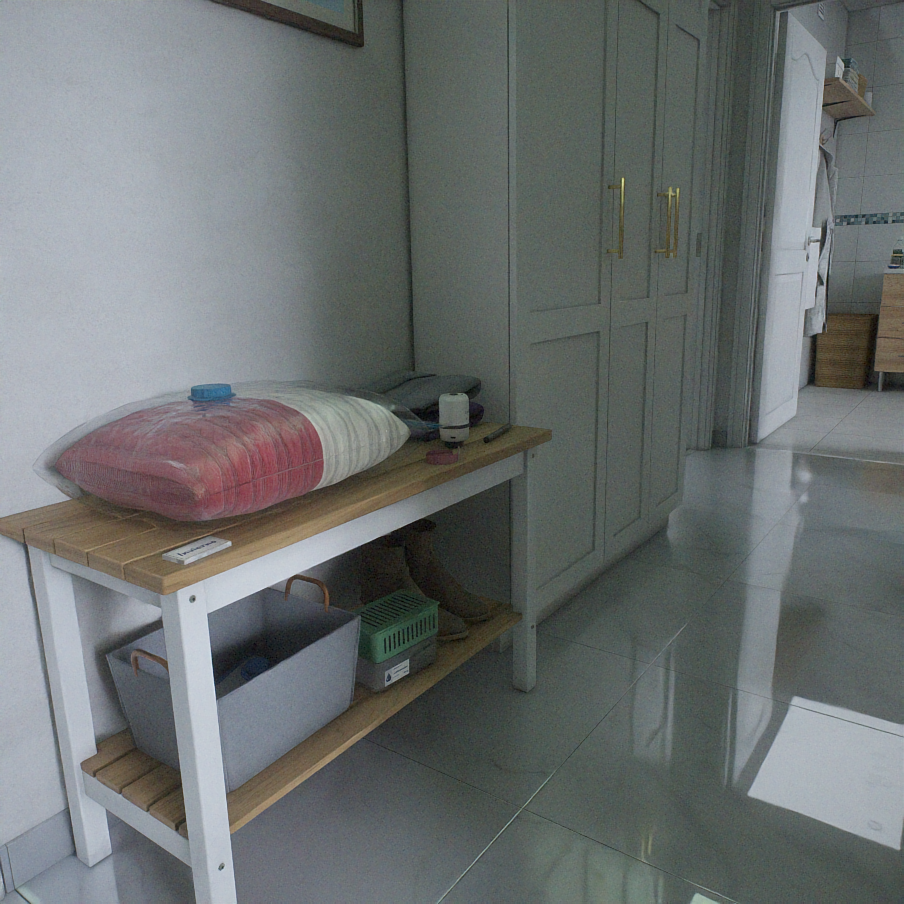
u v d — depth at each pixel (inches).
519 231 65.48
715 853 49.60
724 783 56.20
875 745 60.15
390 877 48.27
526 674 67.98
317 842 51.35
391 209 69.62
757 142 141.76
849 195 223.79
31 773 48.40
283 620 56.21
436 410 64.14
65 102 45.23
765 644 76.24
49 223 45.31
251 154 56.43
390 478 50.72
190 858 42.17
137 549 38.81
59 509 45.70
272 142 57.86
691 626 80.33
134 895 47.34
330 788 56.64
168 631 37.99
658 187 88.97
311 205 61.76
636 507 96.20
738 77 141.84
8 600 45.96
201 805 39.62
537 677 71.15
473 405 65.53
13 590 46.13
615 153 78.76
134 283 50.13
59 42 44.56
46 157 44.73
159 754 47.38
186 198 52.50
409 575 64.44
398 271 71.43
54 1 44.07
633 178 83.82
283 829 52.61
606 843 50.67
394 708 53.21
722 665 72.49
